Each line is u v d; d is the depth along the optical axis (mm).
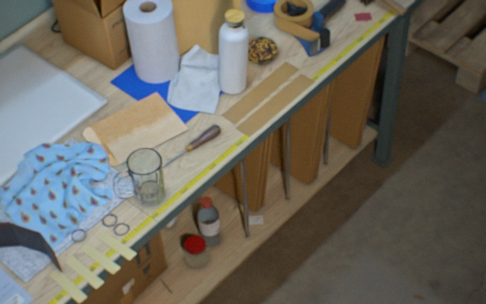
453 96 3484
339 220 3135
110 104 2378
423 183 3222
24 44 2539
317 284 2975
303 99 2373
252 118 2326
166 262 2812
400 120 3416
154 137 2293
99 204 2155
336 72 2440
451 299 2917
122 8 2342
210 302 2947
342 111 3052
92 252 2082
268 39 2457
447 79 3542
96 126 2323
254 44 2445
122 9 2344
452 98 3477
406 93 3503
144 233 2113
